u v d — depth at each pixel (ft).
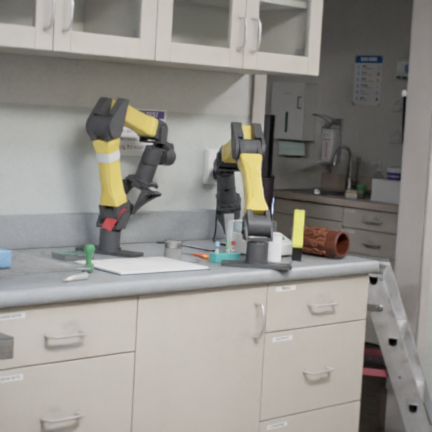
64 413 9.036
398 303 15.124
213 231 12.627
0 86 10.591
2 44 9.282
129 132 11.713
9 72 10.644
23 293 8.558
